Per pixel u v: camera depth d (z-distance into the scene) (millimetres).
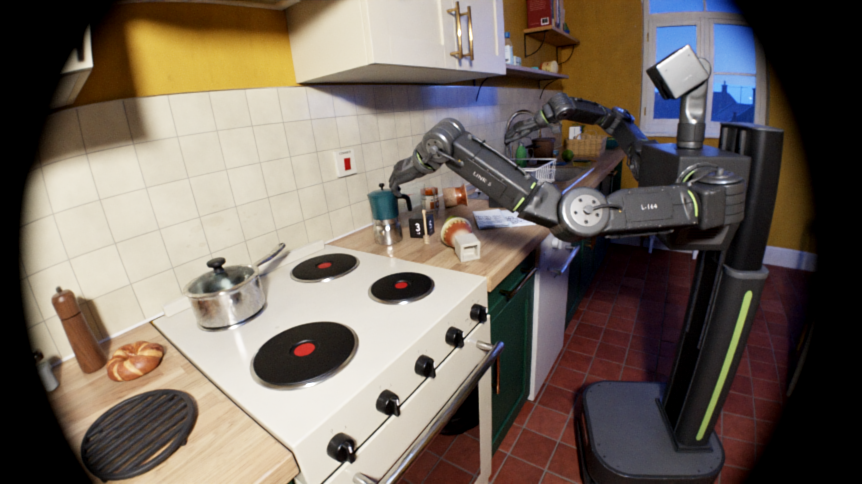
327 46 889
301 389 526
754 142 678
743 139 711
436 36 1016
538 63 2539
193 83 783
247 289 723
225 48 827
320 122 1092
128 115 677
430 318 681
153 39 690
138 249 738
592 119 1179
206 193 848
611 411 1193
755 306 783
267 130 954
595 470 1045
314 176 1105
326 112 1104
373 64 851
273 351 612
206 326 706
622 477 962
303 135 1050
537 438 1406
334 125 1138
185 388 544
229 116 862
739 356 841
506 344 1131
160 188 758
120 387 549
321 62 922
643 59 2723
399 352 591
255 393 524
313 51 925
